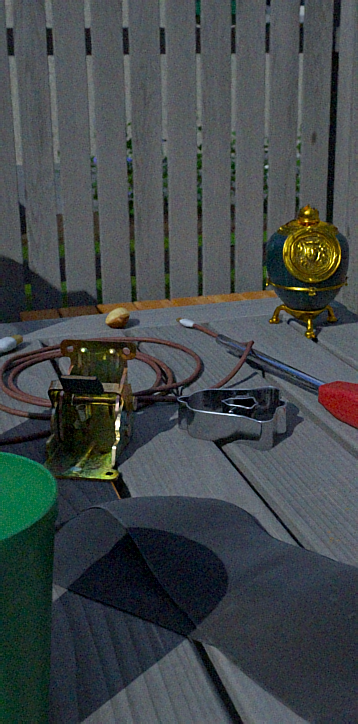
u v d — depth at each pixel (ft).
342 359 2.369
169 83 9.135
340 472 1.686
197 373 2.192
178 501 1.457
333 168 10.117
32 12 8.563
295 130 9.664
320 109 9.675
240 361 2.145
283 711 1.070
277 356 2.348
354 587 1.181
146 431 1.883
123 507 1.423
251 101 9.434
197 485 1.641
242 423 1.795
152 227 9.524
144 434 1.868
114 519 1.419
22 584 0.903
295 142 9.704
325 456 1.754
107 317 2.595
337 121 9.702
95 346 1.818
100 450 1.777
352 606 1.164
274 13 9.228
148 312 2.773
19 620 0.915
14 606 0.904
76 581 1.335
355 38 9.184
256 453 1.771
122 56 8.920
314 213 2.471
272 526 1.494
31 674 0.958
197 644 1.267
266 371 2.249
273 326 2.612
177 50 9.061
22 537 0.880
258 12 9.181
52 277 9.375
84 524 1.436
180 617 1.242
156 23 8.920
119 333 2.563
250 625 1.205
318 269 2.431
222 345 2.312
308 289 2.447
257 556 1.334
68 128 8.975
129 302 9.213
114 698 1.095
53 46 8.747
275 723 1.051
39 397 2.044
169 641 1.201
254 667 1.139
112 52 8.881
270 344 2.448
